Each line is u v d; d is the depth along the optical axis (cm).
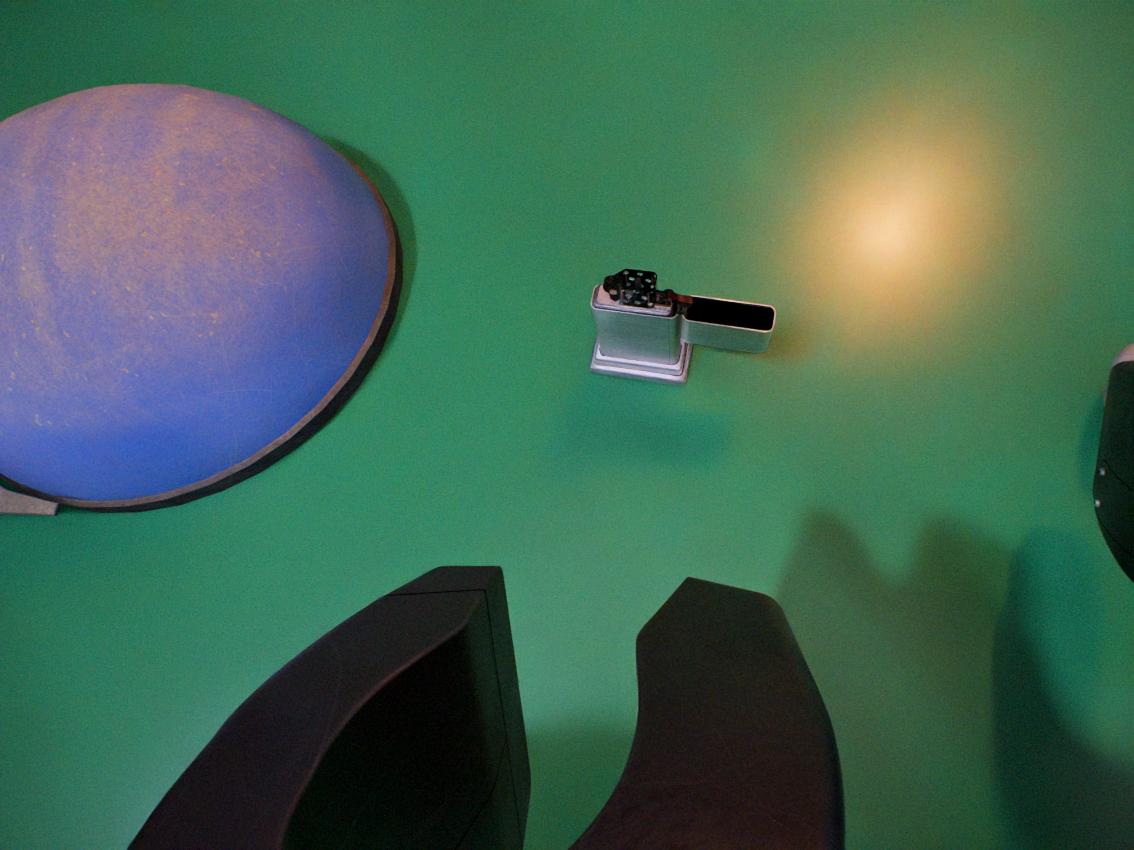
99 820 36.8
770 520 37.4
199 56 53.3
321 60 51.6
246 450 40.1
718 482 38.3
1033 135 42.5
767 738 9.4
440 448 41.0
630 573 37.4
